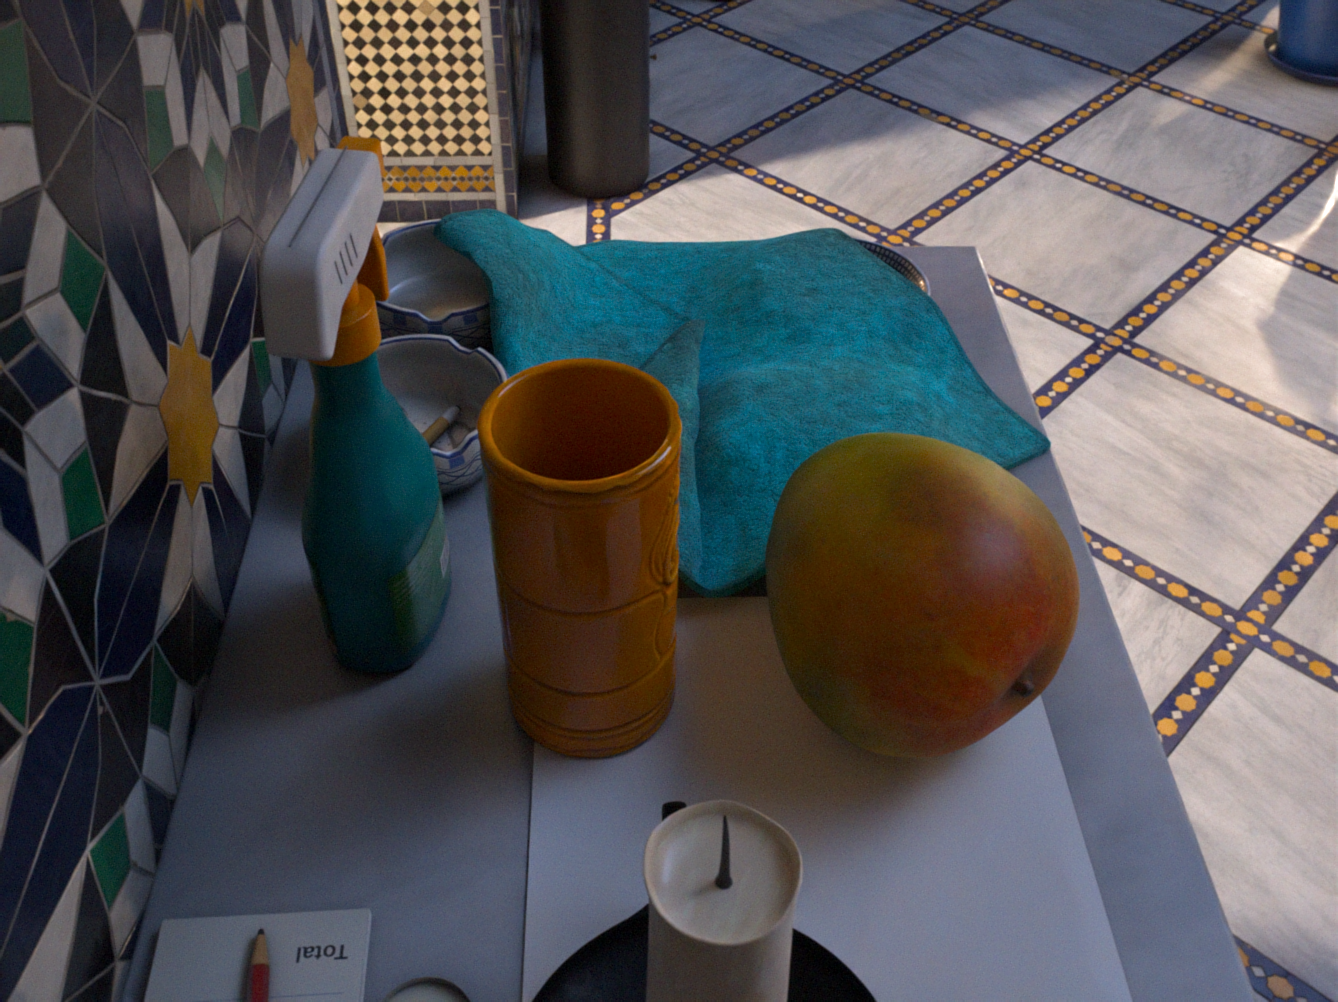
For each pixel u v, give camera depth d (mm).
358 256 503
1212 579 1829
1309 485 1971
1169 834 554
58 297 453
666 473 485
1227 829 1540
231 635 627
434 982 494
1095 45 3058
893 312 772
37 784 431
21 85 428
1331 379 2159
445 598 632
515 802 562
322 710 596
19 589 421
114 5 508
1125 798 567
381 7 2189
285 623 633
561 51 2354
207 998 490
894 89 2886
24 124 429
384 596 573
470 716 594
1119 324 2263
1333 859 1512
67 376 460
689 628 632
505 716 594
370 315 511
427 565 594
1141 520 1913
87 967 468
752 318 779
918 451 558
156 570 544
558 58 2367
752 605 643
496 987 502
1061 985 504
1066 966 509
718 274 824
